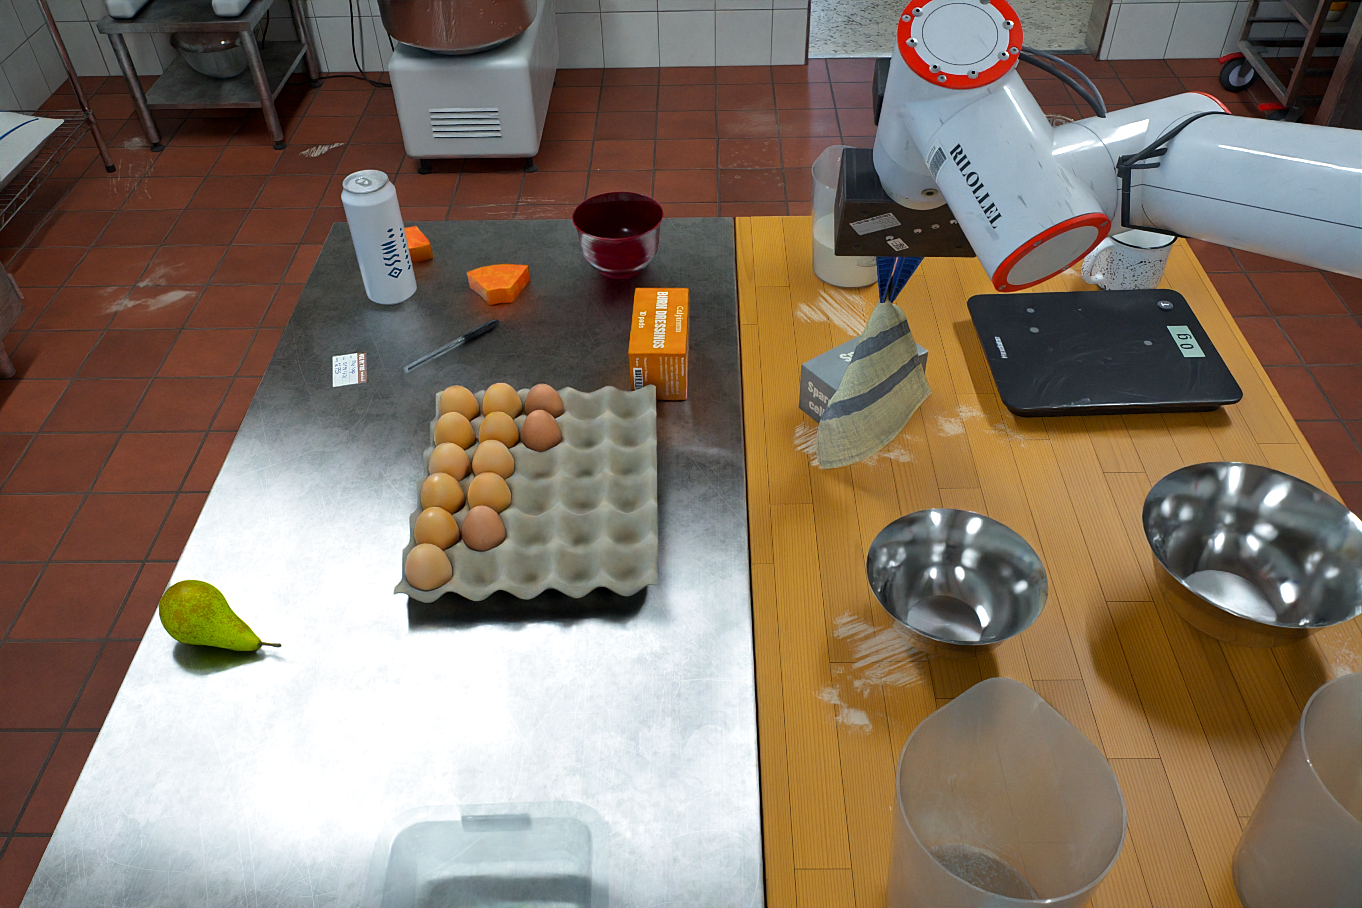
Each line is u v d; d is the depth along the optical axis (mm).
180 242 3152
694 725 960
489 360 1344
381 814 903
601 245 1409
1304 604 1018
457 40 3029
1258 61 3495
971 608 1046
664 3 3800
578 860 871
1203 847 869
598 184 3348
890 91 740
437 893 854
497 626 1044
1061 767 923
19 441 2535
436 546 1054
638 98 3773
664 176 3375
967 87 687
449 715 972
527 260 1505
